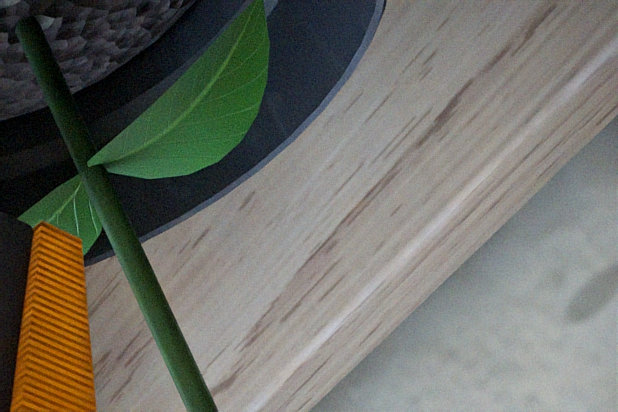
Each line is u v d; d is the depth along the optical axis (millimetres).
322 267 305
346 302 301
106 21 228
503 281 320
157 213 255
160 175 212
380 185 294
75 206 212
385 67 292
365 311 302
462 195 281
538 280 314
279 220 313
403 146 290
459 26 279
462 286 327
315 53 243
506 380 320
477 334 325
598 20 259
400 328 339
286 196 311
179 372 197
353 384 350
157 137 205
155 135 205
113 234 205
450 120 282
